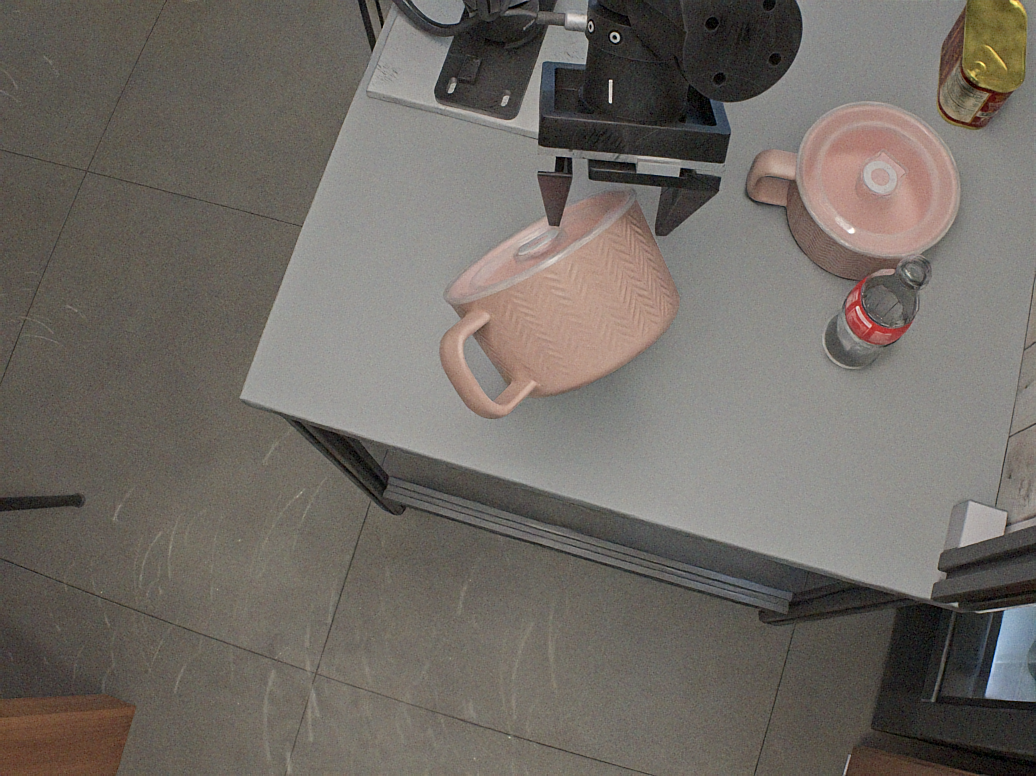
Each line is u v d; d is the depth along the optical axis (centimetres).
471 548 160.4
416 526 161.2
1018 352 88.2
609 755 152.9
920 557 84.3
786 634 156.6
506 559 159.9
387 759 153.1
